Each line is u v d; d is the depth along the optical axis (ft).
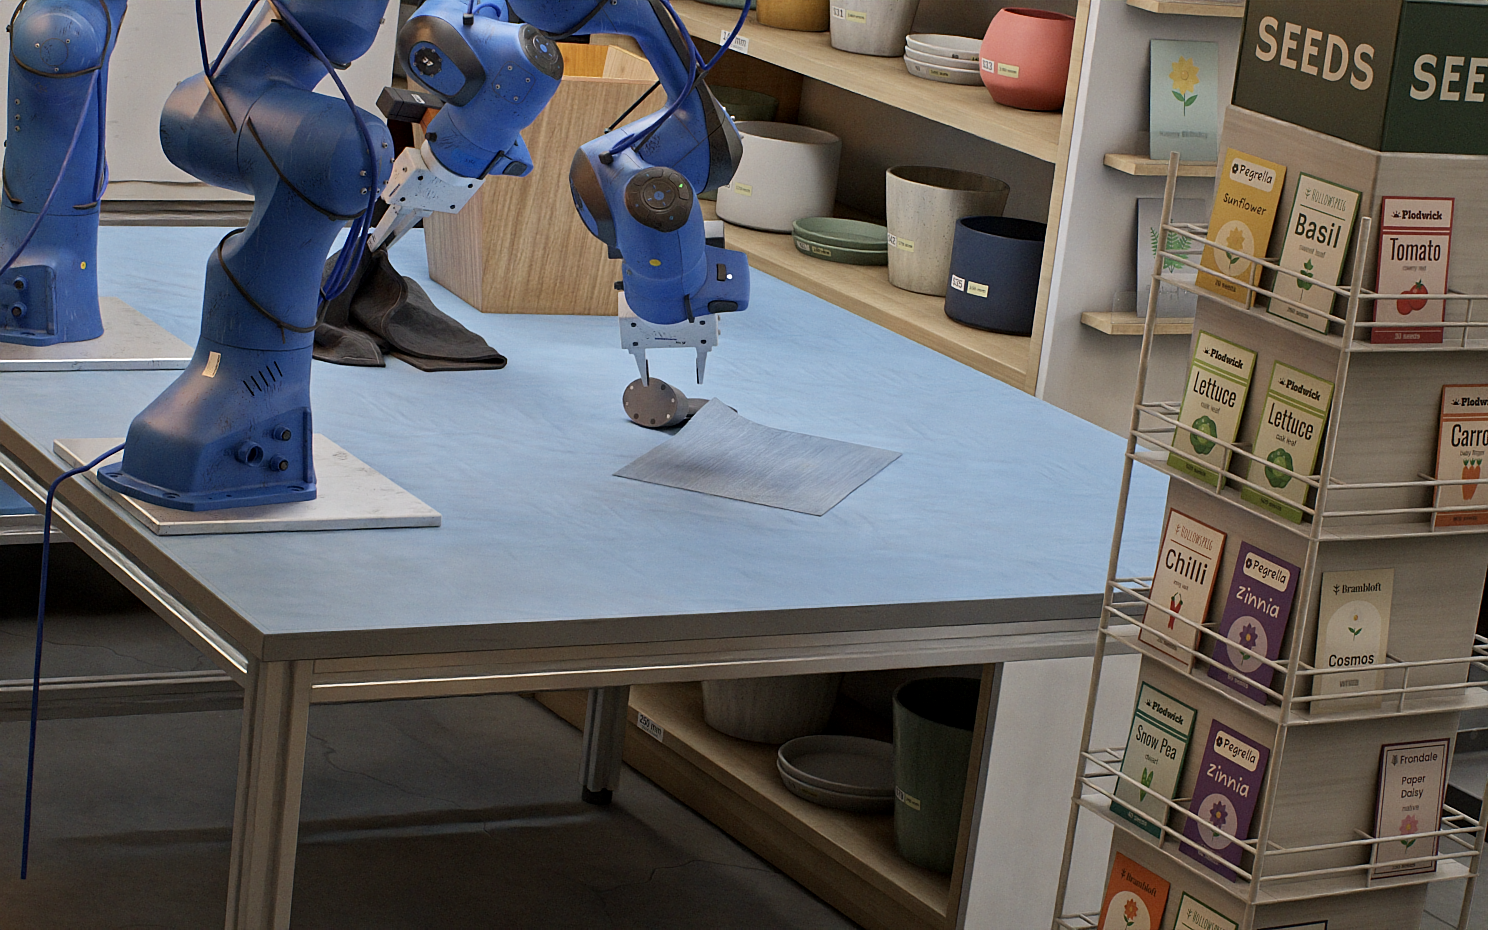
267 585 10.686
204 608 10.614
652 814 17.227
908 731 15.867
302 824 16.524
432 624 10.515
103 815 16.309
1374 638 10.299
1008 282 15.493
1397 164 9.890
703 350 12.806
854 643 11.302
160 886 15.575
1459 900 17.339
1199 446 10.489
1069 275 14.666
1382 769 10.489
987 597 11.486
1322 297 10.008
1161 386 15.070
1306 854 10.441
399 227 13.769
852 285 16.202
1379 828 10.521
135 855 15.887
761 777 16.932
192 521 11.085
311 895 15.700
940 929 15.501
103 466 11.461
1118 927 10.889
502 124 13.247
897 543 11.983
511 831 16.774
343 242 15.651
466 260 14.678
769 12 17.076
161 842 16.080
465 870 16.221
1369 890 10.478
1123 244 14.763
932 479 12.867
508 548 11.375
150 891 15.505
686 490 12.317
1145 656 10.798
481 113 13.238
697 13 17.266
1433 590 10.408
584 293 14.754
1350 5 9.944
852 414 13.681
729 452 12.873
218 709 16.112
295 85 11.457
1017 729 15.186
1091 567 11.980
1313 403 10.094
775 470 12.704
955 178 16.508
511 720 18.313
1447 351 10.177
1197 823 10.538
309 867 16.018
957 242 15.640
